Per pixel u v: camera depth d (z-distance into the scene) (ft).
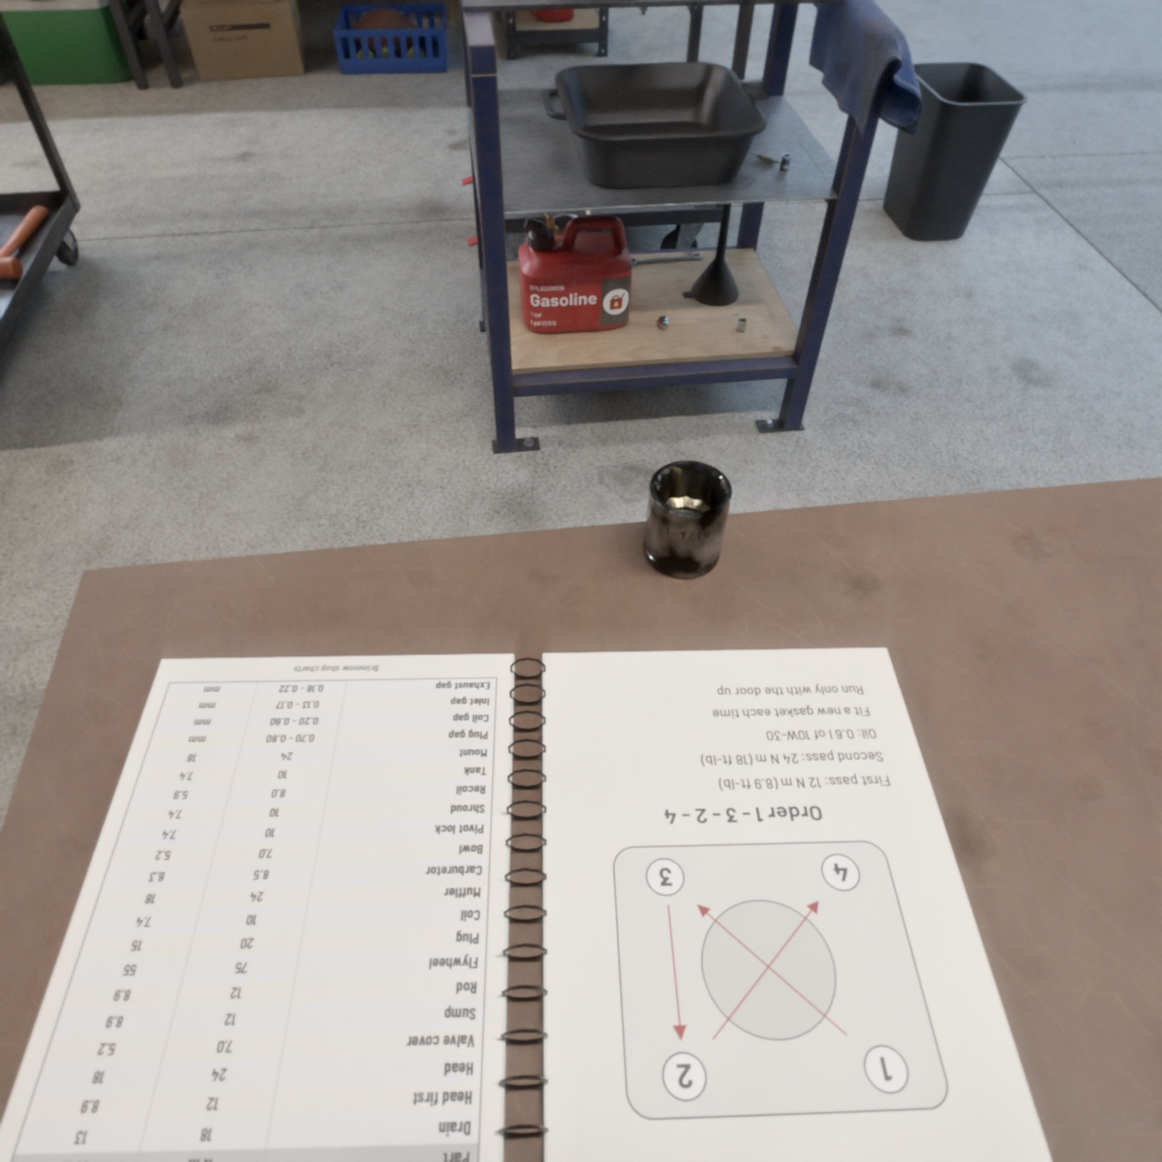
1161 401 6.526
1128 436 6.243
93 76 10.329
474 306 7.243
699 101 5.500
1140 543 1.392
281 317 7.096
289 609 1.277
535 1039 0.896
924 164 7.602
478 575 1.326
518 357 5.745
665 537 1.274
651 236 8.080
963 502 1.449
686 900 0.983
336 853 1.013
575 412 6.325
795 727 1.136
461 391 6.471
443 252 7.829
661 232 8.134
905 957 0.944
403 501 5.683
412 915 0.967
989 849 1.046
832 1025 0.898
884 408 6.412
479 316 7.144
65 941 0.943
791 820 1.049
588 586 1.315
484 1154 0.819
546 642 1.244
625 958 0.940
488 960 0.937
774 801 1.065
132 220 8.160
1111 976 0.950
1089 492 1.471
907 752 1.113
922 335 7.059
